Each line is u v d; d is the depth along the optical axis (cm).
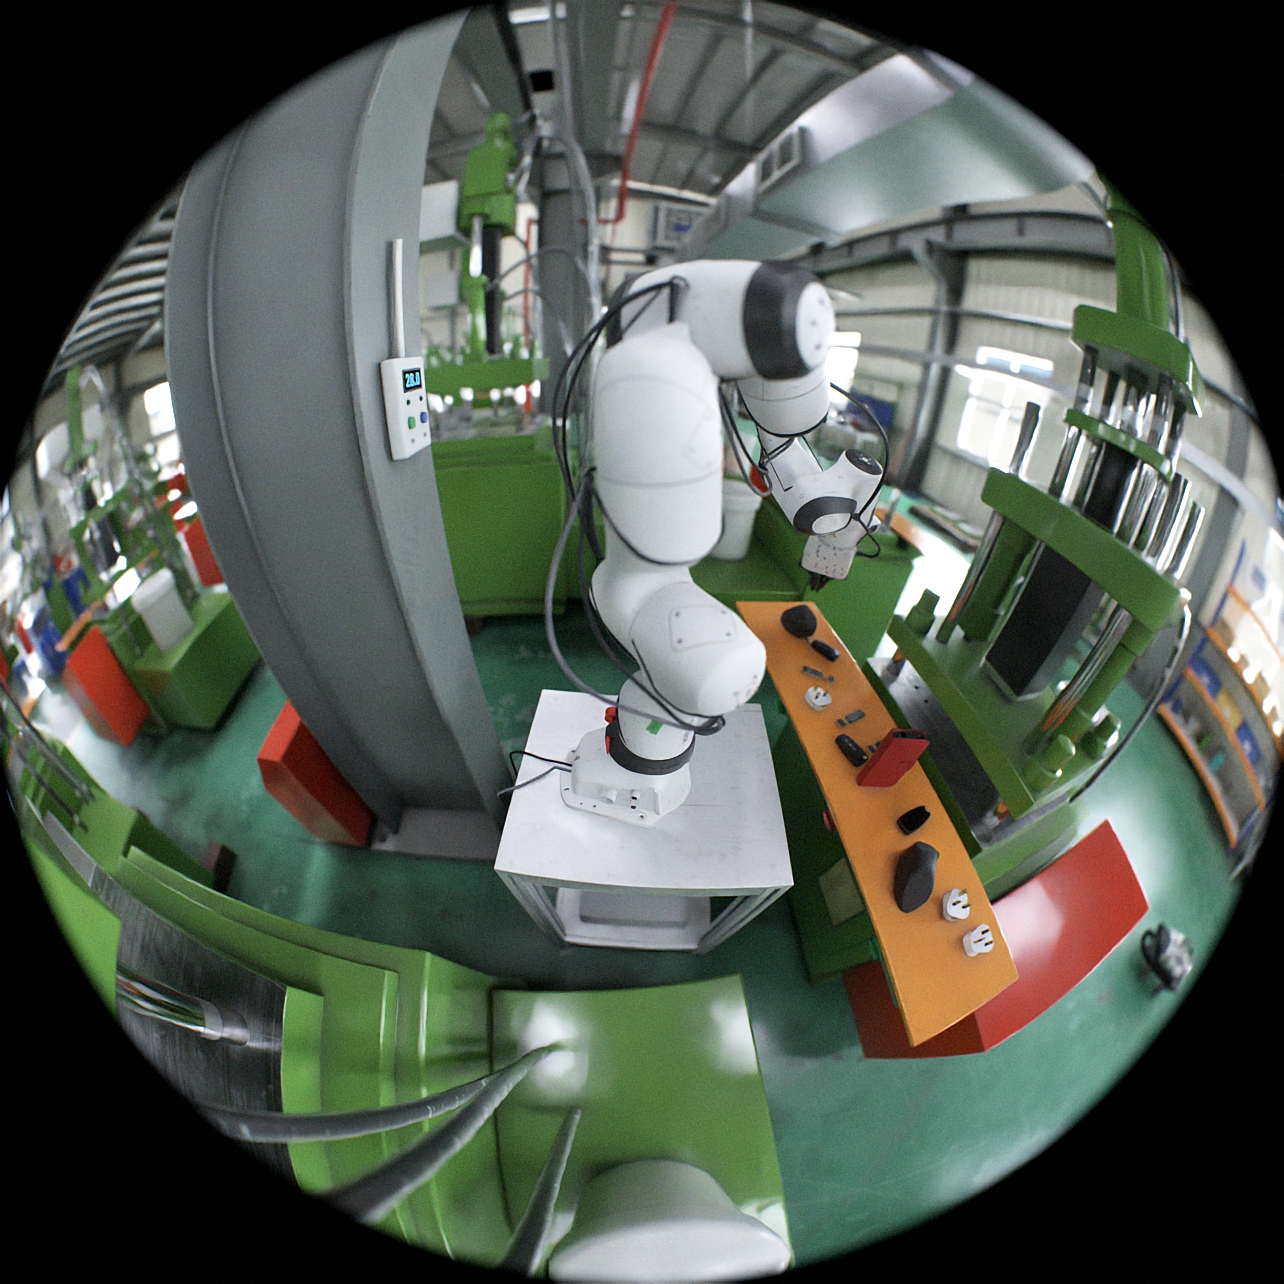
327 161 19.6
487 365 146.6
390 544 57.6
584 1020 53.4
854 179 99.5
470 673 102.6
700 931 96.3
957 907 43.1
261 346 39.1
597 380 26.9
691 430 27.2
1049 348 261.8
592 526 44.4
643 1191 18.8
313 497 60.0
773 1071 68.8
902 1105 48.6
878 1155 34.5
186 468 38.4
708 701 37.9
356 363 39.1
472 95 246.9
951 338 424.9
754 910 62.8
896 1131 40.7
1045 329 254.0
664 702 43.5
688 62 198.7
